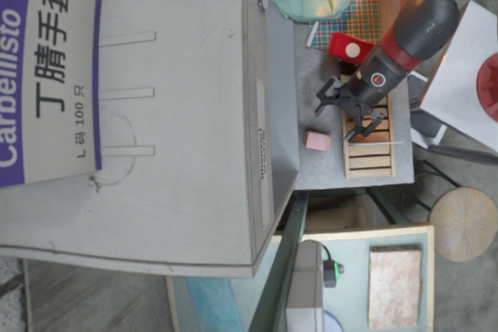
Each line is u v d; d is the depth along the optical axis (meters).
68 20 0.173
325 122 0.662
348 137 0.557
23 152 0.131
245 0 0.217
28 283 0.297
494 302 1.429
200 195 0.198
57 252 0.194
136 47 0.207
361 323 0.625
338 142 0.658
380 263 0.602
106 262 0.194
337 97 0.546
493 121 0.648
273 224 0.288
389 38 0.411
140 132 0.202
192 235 0.196
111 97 0.203
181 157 0.201
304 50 0.675
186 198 0.198
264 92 0.282
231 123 0.202
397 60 0.412
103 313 0.419
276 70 0.659
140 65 0.206
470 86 0.654
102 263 0.194
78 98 0.181
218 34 0.208
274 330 0.230
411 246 0.631
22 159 0.130
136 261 0.195
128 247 0.195
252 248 0.198
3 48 0.122
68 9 0.172
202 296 0.623
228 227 0.197
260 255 0.220
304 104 0.665
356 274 0.635
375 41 0.672
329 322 0.605
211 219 0.197
